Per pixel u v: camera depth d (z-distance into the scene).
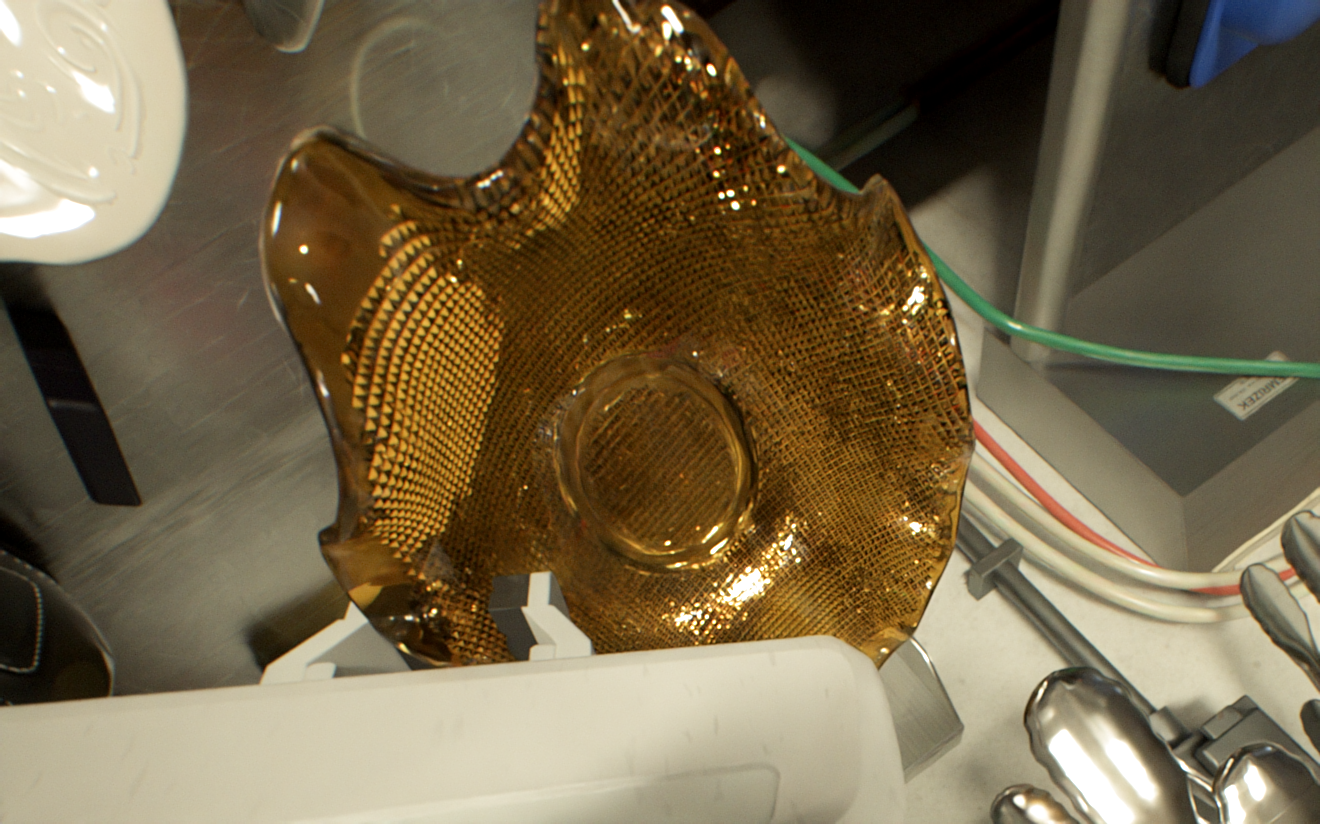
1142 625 0.511
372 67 0.212
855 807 0.105
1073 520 0.481
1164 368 0.473
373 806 0.104
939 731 0.463
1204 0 0.359
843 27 0.735
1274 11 0.348
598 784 0.112
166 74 0.168
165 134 0.176
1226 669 0.495
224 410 0.257
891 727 0.122
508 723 0.117
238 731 0.110
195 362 0.241
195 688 0.336
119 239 0.184
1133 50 0.375
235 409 0.259
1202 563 0.500
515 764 0.112
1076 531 0.484
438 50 0.218
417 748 0.111
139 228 0.184
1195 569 0.500
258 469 0.279
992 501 0.555
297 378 0.263
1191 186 0.495
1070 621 0.519
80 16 0.160
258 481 0.282
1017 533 0.499
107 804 0.099
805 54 0.730
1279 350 0.480
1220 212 0.519
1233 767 0.197
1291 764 0.198
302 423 0.276
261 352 0.250
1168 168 0.466
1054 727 0.191
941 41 0.711
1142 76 0.392
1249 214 0.516
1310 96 0.497
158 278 0.220
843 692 0.128
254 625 0.329
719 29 0.759
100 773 0.102
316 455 0.288
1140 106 0.409
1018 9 0.711
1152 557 0.521
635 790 0.114
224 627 0.321
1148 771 0.191
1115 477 0.500
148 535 0.274
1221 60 0.388
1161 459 0.468
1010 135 0.663
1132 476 0.484
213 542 0.290
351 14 0.202
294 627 0.343
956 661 0.521
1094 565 0.529
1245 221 0.514
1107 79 0.344
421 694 0.118
